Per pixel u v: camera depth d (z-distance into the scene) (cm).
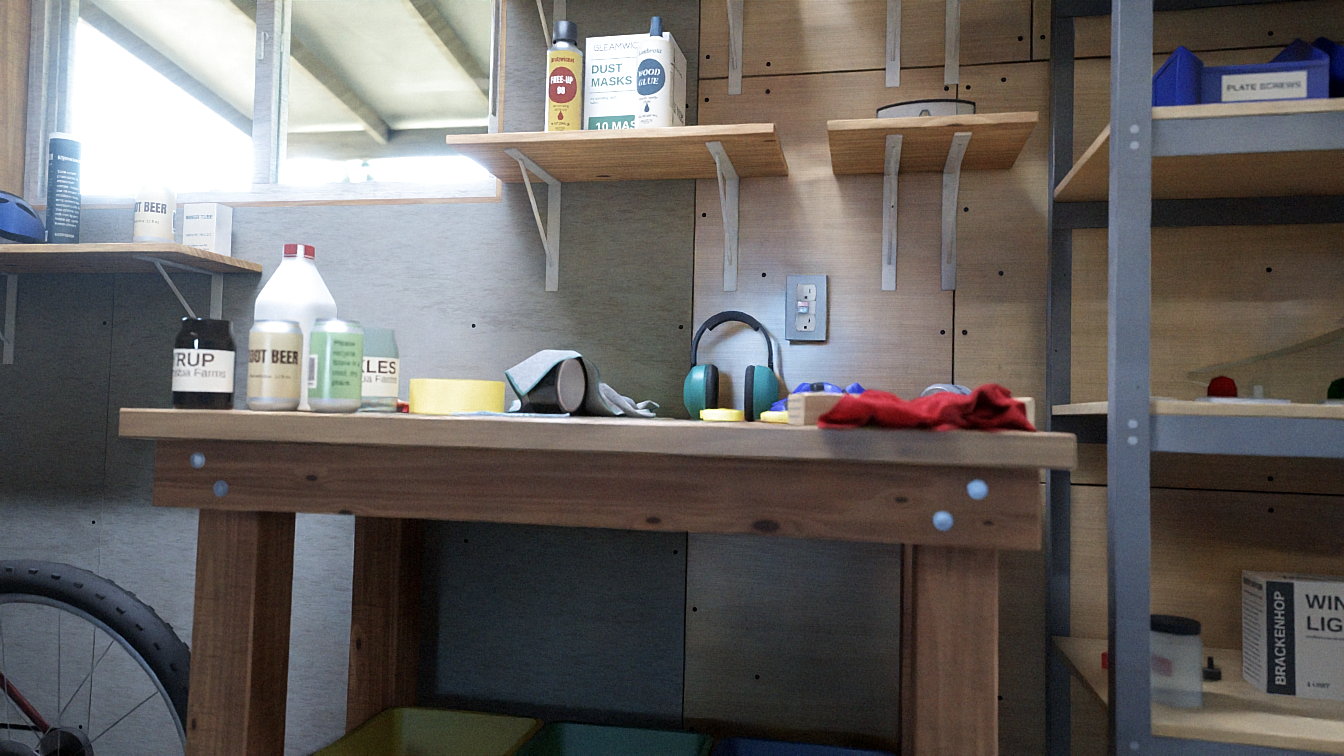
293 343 125.4
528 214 179.2
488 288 180.1
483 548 177.8
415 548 168.7
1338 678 124.9
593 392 141.2
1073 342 158.5
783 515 107.3
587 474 112.2
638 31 176.5
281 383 124.1
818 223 168.1
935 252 163.7
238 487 121.5
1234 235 154.4
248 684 124.2
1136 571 113.4
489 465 114.8
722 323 170.7
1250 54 155.3
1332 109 112.0
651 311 173.4
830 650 164.0
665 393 172.1
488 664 176.5
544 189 178.8
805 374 167.2
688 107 173.9
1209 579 152.6
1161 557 154.2
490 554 177.4
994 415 103.3
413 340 182.8
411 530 167.1
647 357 173.2
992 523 102.7
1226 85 119.6
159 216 172.7
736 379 169.7
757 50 171.8
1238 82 119.3
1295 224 152.7
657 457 110.6
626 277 174.7
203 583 126.1
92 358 197.0
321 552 184.5
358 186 198.2
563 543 174.7
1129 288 115.1
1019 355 160.1
